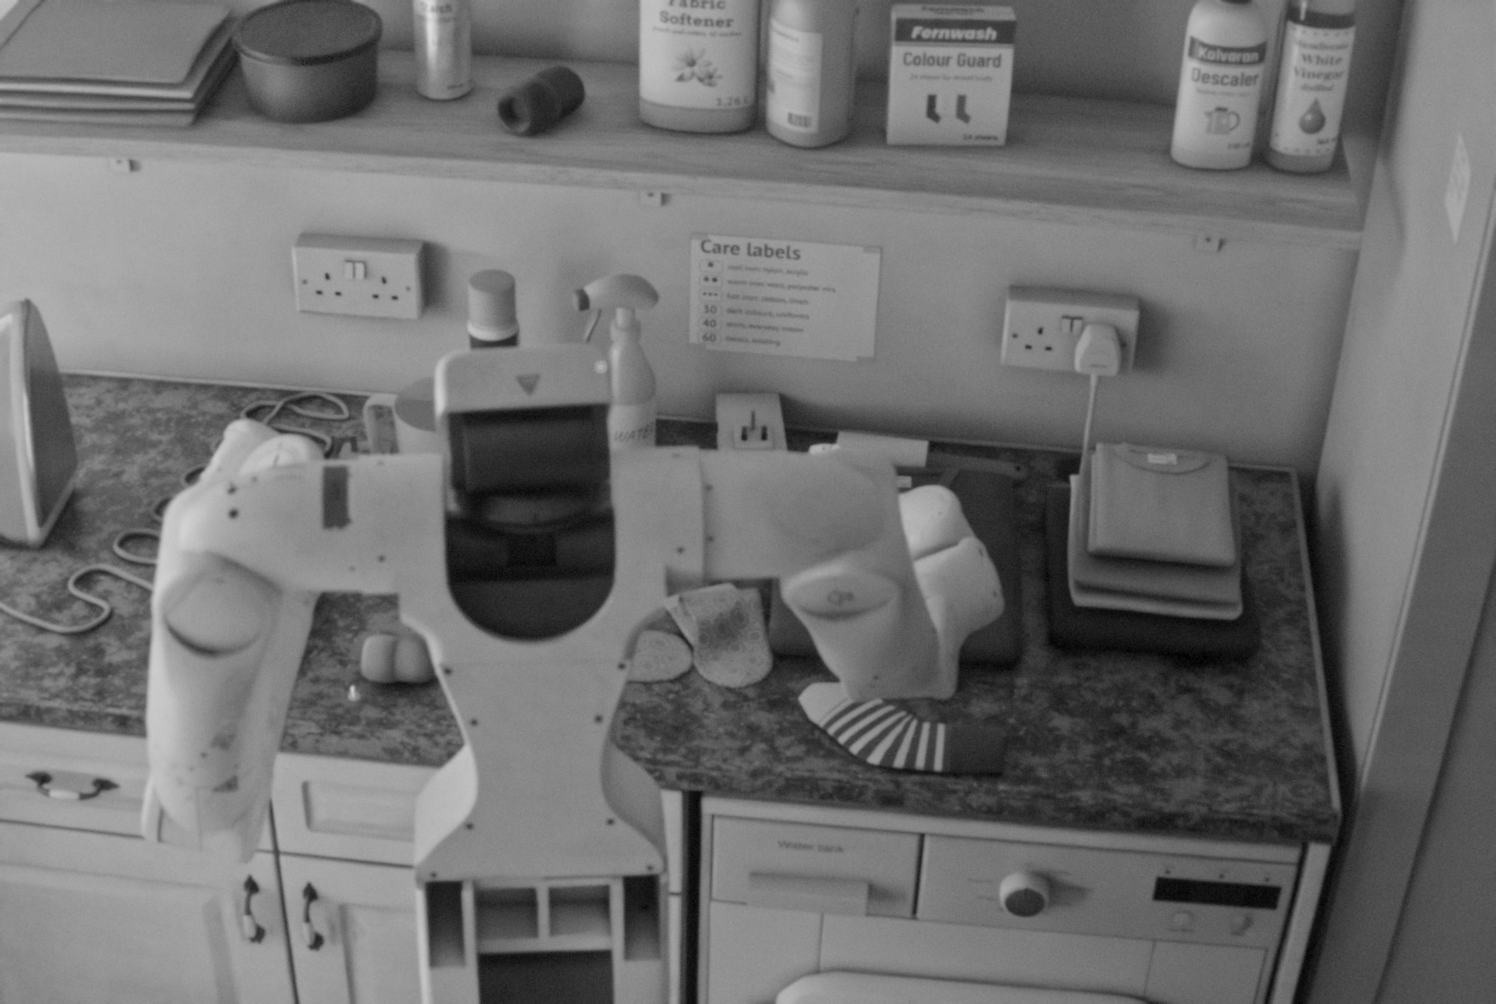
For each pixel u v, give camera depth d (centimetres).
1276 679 246.2
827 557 177.4
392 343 280.5
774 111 240.8
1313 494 279.5
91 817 247.4
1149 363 271.6
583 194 266.5
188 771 182.7
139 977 261.4
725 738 236.5
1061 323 265.4
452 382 173.0
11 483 253.5
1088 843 236.4
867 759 233.4
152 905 254.3
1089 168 239.8
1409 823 234.4
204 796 185.1
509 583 175.7
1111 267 265.0
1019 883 238.3
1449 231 212.1
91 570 254.6
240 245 274.8
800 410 280.2
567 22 254.5
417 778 238.9
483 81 252.0
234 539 172.2
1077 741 237.5
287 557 172.5
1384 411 237.5
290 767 240.0
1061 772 233.7
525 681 179.0
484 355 173.8
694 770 233.9
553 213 268.3
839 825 239.2
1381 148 249.2
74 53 243.2
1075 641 247.6
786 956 250.5
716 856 242.6
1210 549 243.6
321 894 250.2
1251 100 236.0
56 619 248.2
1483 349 202.6
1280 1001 245.1
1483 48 202.2
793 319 273.1
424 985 189.8
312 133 241.4
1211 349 269.6
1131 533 245.1
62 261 278.4
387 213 270.4
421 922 187.3
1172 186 237.3
